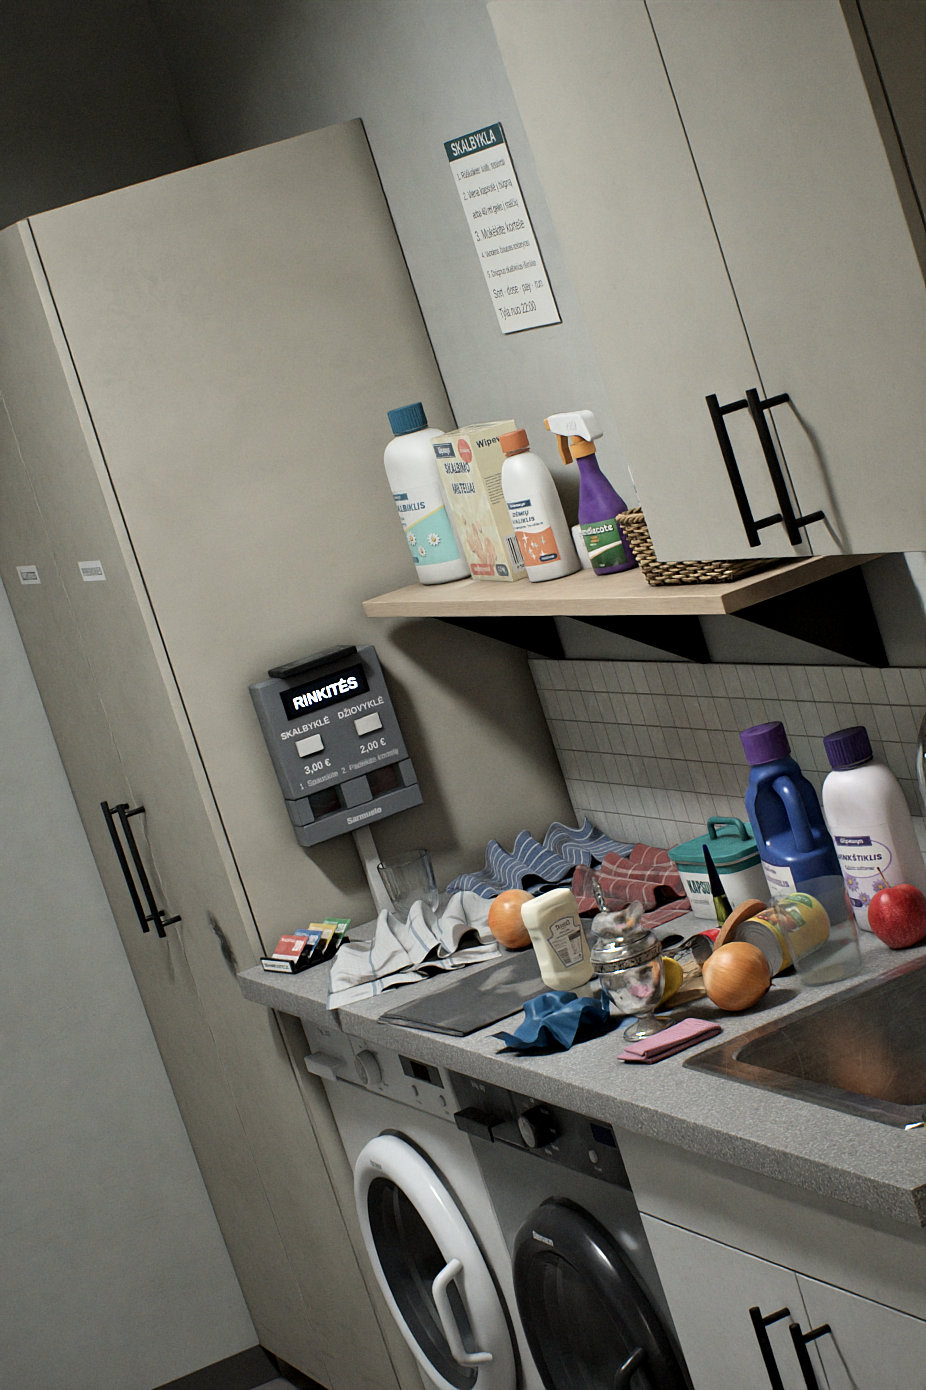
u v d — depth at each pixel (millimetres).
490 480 4532
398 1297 4785
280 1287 5445
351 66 4886
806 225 3129
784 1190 3339
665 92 3297
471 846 5009
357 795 4880
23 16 5535
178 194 4809
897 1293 3167
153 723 4948
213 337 4834
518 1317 4404
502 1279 4411
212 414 4836
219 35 5353
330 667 4860
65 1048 5599
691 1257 3647
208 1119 5494
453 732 4994
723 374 3397
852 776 3878
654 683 4623
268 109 5263
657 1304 3913
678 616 4425
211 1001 5201
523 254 4544
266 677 4876
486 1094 4190
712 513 3533
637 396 3604
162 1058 5646
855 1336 3297
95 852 5574
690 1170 3560
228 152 5503
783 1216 3365
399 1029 4211
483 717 5013
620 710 4766
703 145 3263
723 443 3359
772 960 3861
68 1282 5606
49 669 5432
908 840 3873
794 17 3012
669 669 4560
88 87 5583
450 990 4294
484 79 4472
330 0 4872
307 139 4885
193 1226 5693
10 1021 5560
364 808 4885
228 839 4861
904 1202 2987
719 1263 3575
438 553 4785
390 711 4898
